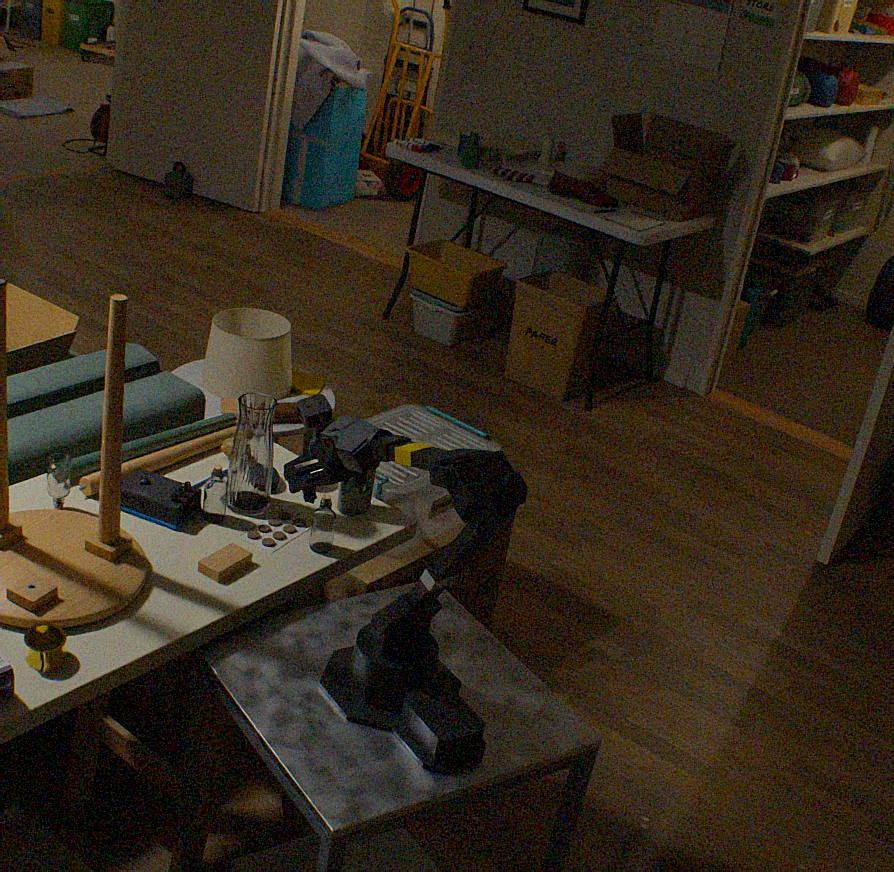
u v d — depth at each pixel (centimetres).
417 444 171.0
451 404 451.6
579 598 348.1
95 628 178.1
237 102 604.2
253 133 605.6
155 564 195.8
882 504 434.8
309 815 161.2
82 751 235.6
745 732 303.0
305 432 331.1
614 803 272.5
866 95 557.8
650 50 470.8
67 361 241.2
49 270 510.0
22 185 612.2
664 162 473.5
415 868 212.4
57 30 961.0
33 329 282.3
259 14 581.0
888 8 594.2
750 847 264.8
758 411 492.6
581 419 458.2
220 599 190.3
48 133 712.2
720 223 473.4
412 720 172.8
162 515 205.6
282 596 196.9
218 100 609.5
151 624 181.4
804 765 294.0
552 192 454.2
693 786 281.5
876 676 334.0
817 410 505.9
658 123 470.9
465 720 172.2
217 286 522.0
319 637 193.3
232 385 310.1
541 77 504.8
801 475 445.6
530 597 344.7
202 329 477.7
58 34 962.6
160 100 627.6
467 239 535.8
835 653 341.7
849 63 616.2
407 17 705.3
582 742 180.0
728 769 288.9
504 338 519.6
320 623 196.7
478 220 545.0
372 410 436.5
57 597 179.5
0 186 605.9
